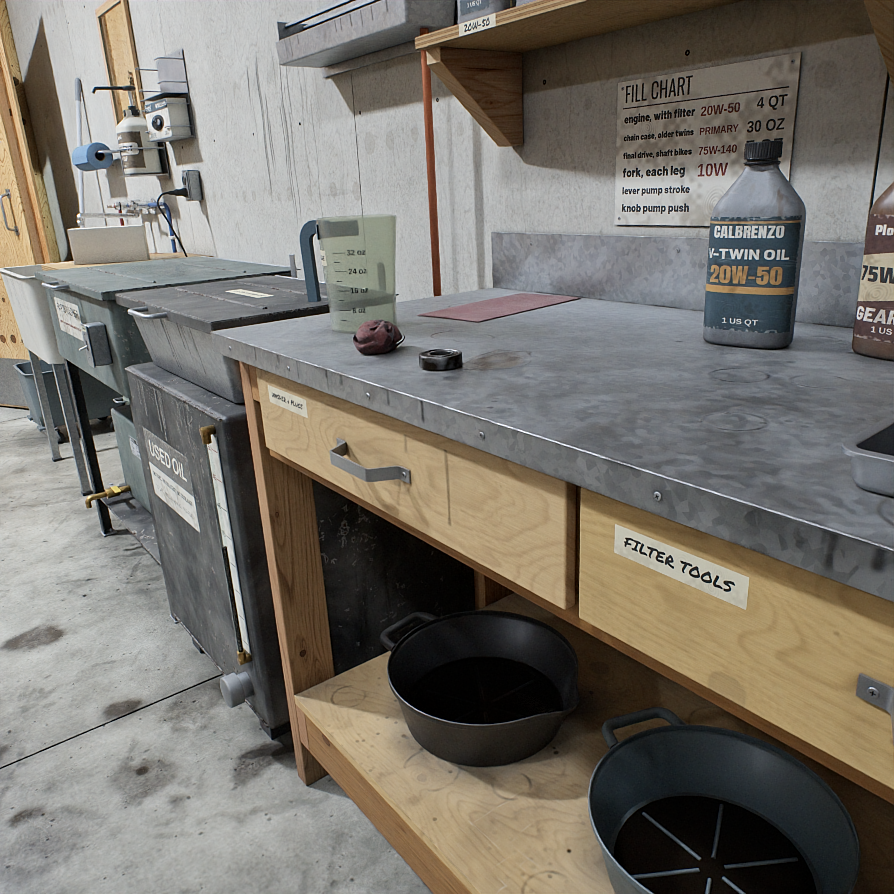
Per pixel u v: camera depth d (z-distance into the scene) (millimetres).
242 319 1294
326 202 1998
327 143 1924
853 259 973
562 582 686
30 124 4468
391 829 1190
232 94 2283
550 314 1208
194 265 2294
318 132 1945
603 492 595
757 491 510
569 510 663
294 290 1578
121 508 2461
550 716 1174
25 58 4207
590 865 1032
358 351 1007
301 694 1412
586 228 1319
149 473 1819
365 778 1226
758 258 873
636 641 629
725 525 511
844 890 875
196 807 1447
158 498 1808
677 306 1202
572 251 1349
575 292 1367
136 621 2094
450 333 1096
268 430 1155
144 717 1705
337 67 1796
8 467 3374
